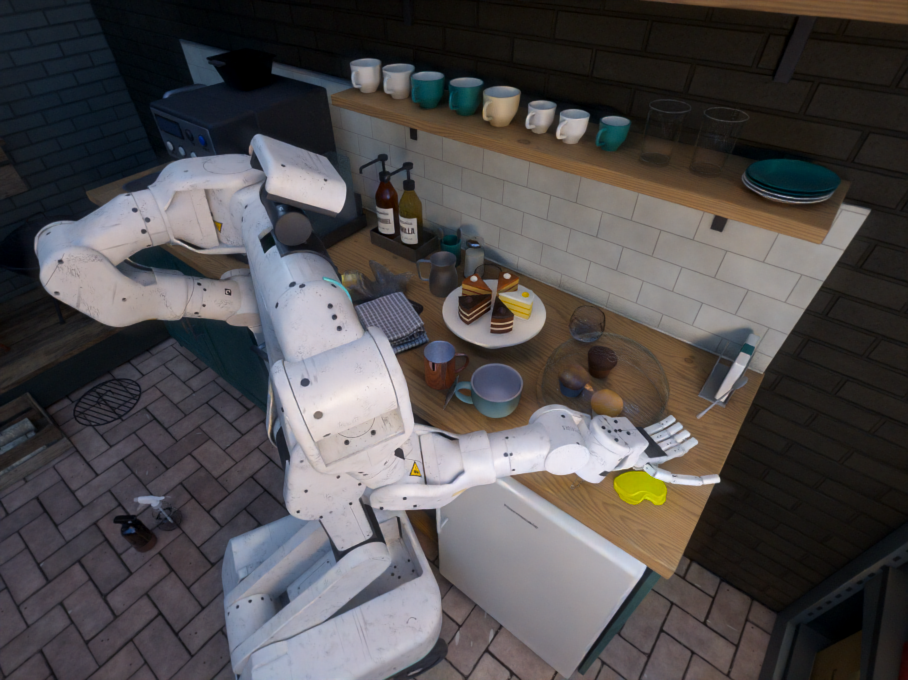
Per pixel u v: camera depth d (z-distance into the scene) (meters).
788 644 1.474
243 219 0.739
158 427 2.268
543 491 0.991
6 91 2.280
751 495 1.434
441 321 1.362
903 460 1.101
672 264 1.187
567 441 0.779
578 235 1.313
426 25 1.270
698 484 0.874
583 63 1.073
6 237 2.305
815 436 1.204
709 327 1.215
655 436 0.966
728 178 0.906
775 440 1.282
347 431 0.606
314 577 1.388
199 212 0.776
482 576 1.451
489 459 0.784
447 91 1.324
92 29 2.425
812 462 1.248
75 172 2.628
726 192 0.866
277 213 0.600
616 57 1.025
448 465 0.790
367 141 1.641
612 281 1.324
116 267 0.795
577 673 1.527
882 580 1.179
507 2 1.106
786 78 0.857
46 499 2.010
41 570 1.805
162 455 2.154
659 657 1.552
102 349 2.439
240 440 2.204
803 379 1.146
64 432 2.259
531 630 1.436
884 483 1.158
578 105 1.131
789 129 0.905
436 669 1.543
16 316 2.525
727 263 1.101
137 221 0.734
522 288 1.324
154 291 0.805
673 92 0.993
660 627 1.615
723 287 1.137
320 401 0.525
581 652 1.286
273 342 0.680
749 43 0.874
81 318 2.500
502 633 1.613
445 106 1.235
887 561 1.183
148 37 2.205
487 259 1.577
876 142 0.838
